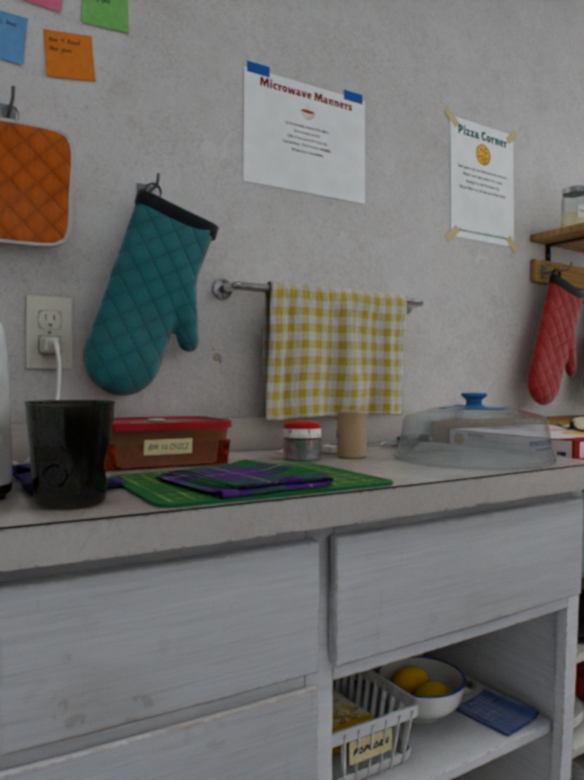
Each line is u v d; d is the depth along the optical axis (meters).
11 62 0.902
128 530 0.559
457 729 0.964
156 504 0.596
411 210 1.314
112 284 0.922
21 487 0.697
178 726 0.603
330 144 1.201
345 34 1.218
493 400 1.455
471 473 0.824
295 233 1.165
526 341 1.514
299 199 1.168
